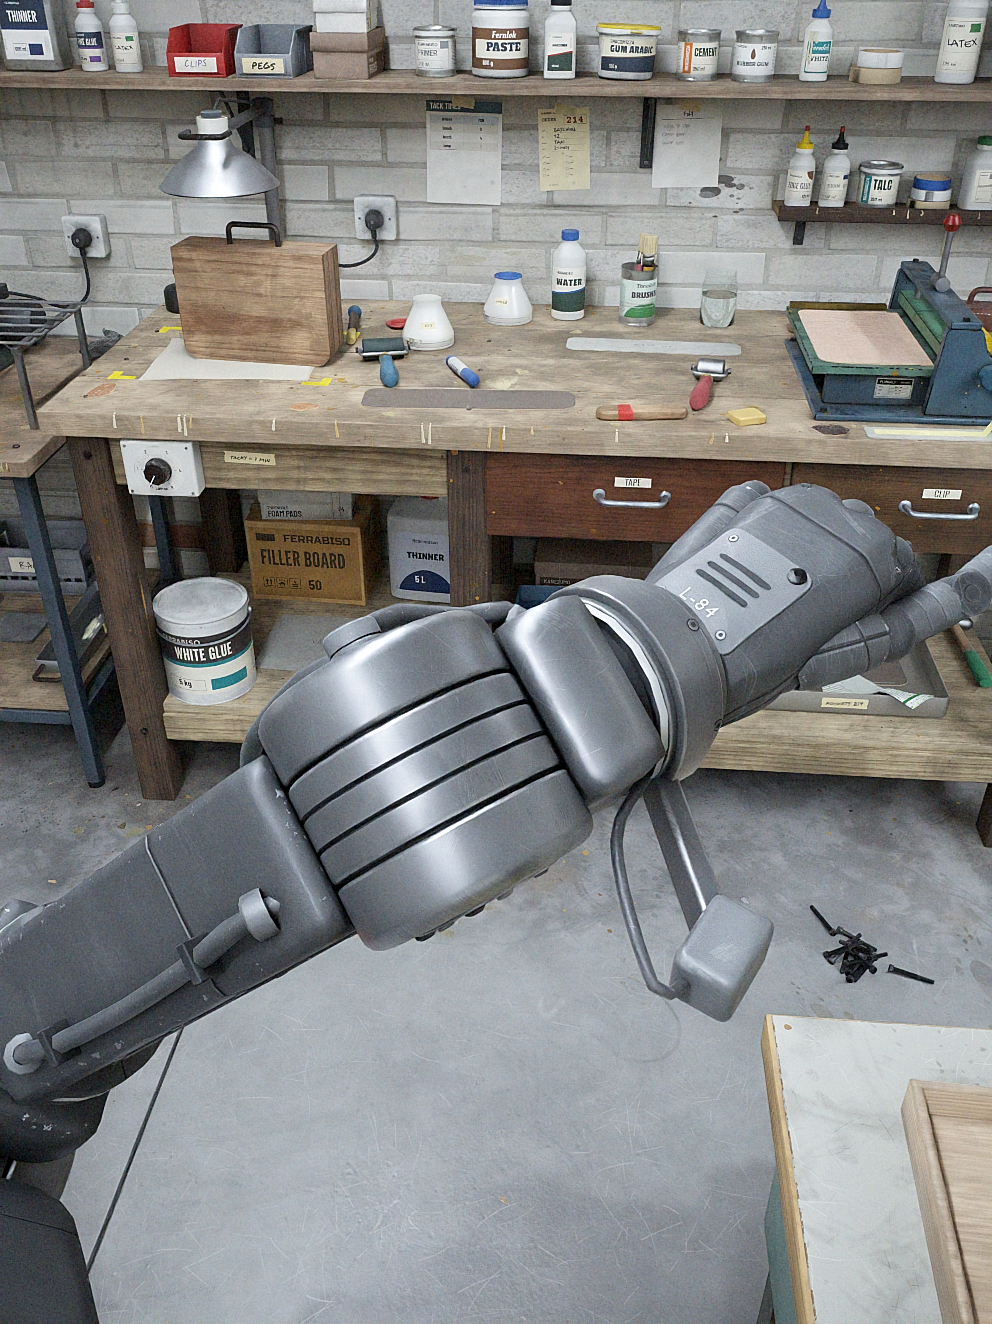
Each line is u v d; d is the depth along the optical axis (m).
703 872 0.307
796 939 2.082
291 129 2.310
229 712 2.298
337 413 1.902
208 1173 1.692
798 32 2.149
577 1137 1.744
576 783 0.301
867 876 2.219
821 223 2.324
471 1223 1.629
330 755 0.275
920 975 2.000
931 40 2.136
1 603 2.672
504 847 0.267
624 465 1.903
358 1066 1.850
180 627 2.195
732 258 2.375
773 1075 0.827
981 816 2.309
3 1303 0.327
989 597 0.366
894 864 2.248
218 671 2.261
